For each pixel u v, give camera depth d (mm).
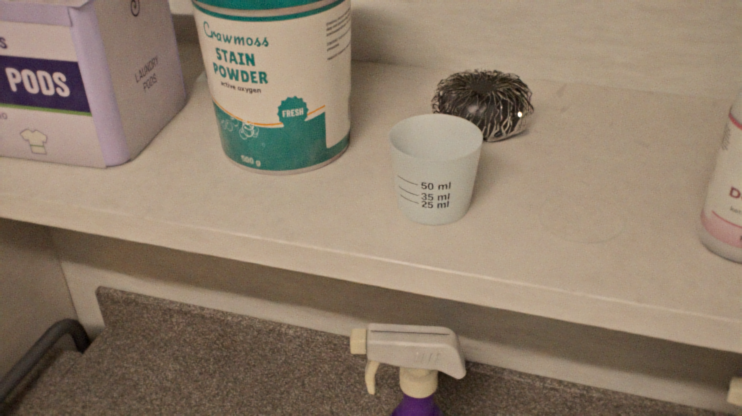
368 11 635
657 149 526
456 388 839
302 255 453
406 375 651
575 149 529
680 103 581
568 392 792
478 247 442
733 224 411
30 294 902
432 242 447
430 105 589
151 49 538
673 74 588
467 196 456
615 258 431
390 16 631
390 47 647
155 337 953
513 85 545
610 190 487
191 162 529
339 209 477
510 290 420
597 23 583
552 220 462
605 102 585
